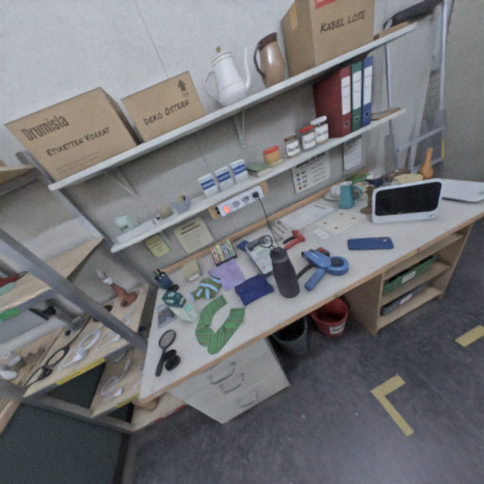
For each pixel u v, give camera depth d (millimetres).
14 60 669
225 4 762
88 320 1099
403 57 1074
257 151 1072
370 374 1110
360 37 756
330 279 733
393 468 828
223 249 1136
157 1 705
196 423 1233
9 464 770
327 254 810
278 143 1087
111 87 774
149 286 1209
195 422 1239
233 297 848
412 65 1112
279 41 870
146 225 872
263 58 760
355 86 846
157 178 981
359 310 1264
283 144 1098
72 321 1168
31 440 859
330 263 747
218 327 745
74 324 1078
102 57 728
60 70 712
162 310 934
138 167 933
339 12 701
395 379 1054
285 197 1269
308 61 780
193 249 1228
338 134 958
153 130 701
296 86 978
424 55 1106
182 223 1135
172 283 1118
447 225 736
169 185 1015
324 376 1184
